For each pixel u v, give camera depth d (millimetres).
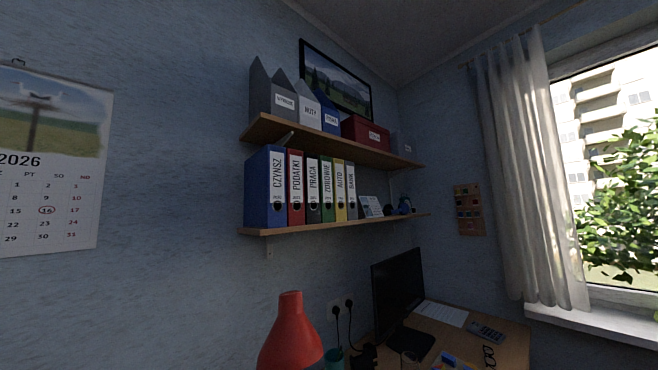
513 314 1071
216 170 660
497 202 1070
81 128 470
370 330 1079
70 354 420
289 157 596
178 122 605
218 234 639
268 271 736
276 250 768
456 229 1303
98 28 513
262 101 636
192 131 627
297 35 995
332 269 950
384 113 1512
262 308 703
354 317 1009
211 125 668
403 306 938
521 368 751
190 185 605
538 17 1059
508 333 958
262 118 559
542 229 1009
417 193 1519
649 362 768
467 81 1301
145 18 583
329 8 1030
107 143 495
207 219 624
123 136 519
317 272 888
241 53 776
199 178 624
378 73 1515
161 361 512
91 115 483
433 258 1403
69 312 426
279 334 352
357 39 1224
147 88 565
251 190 634
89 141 475
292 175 595
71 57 476
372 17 1090
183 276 565
